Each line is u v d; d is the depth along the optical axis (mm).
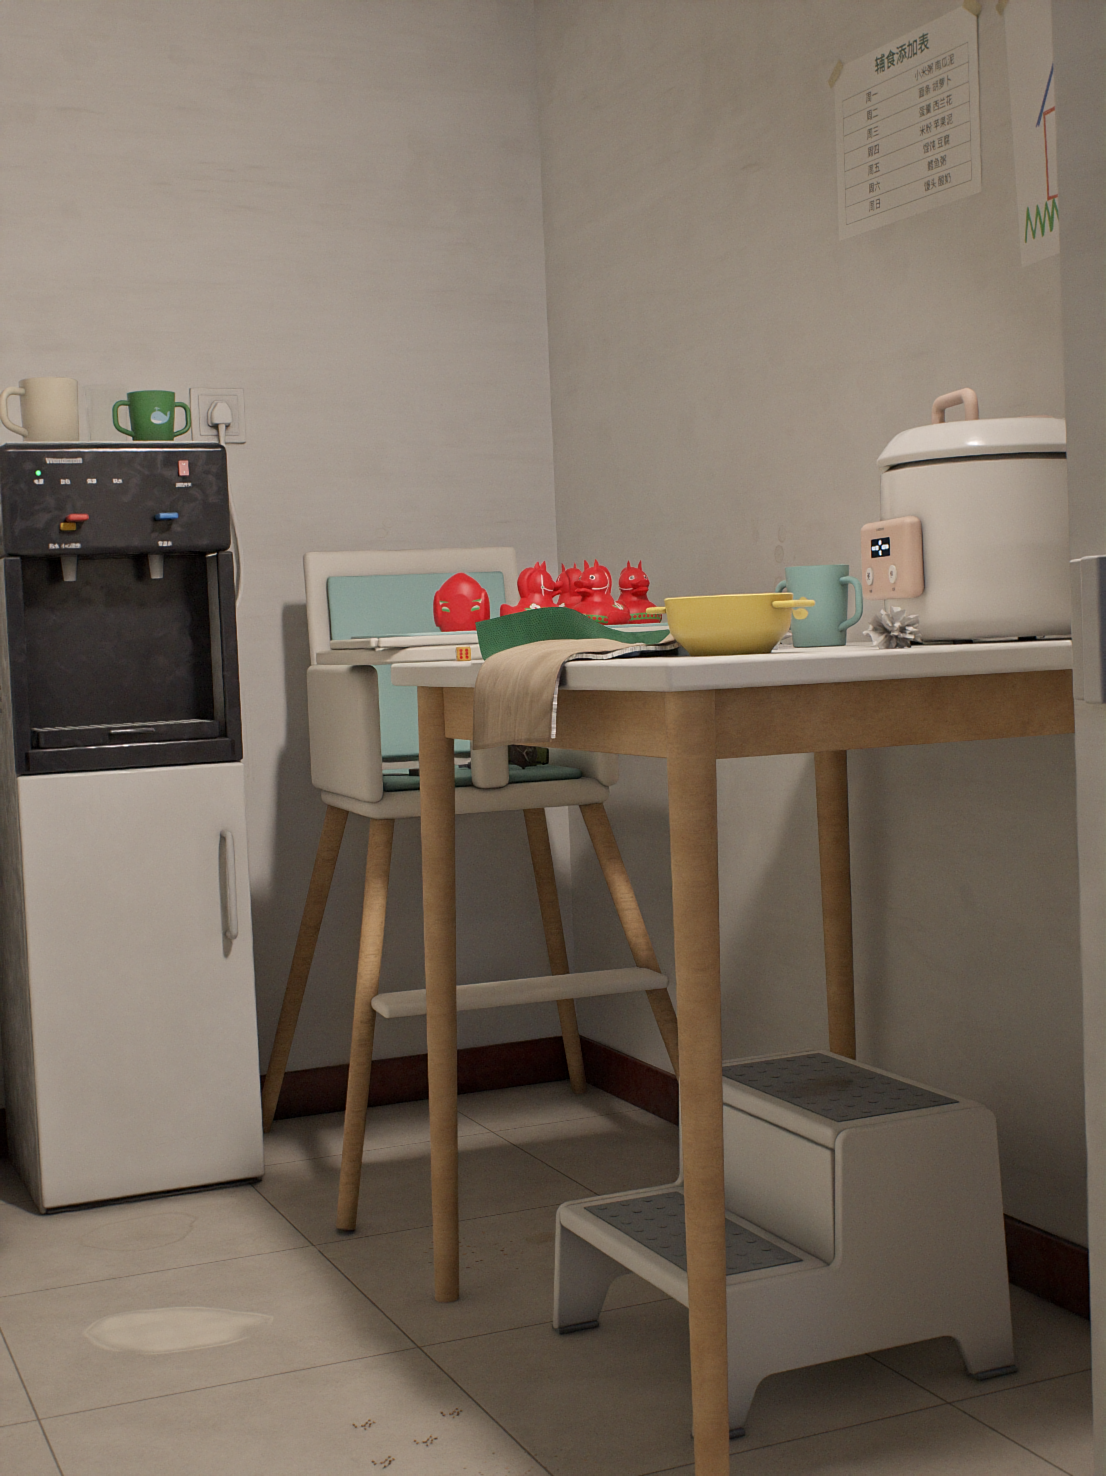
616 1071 3133
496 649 1927
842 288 2400
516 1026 3255
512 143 3208
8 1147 2898
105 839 2614
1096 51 1079
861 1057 2465
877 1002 2423
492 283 3201
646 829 3006
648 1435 1811
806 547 2516
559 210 3170
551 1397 1912
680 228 2785
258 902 3073
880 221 2313
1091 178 1090
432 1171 2199
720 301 2689
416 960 3181
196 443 2662
